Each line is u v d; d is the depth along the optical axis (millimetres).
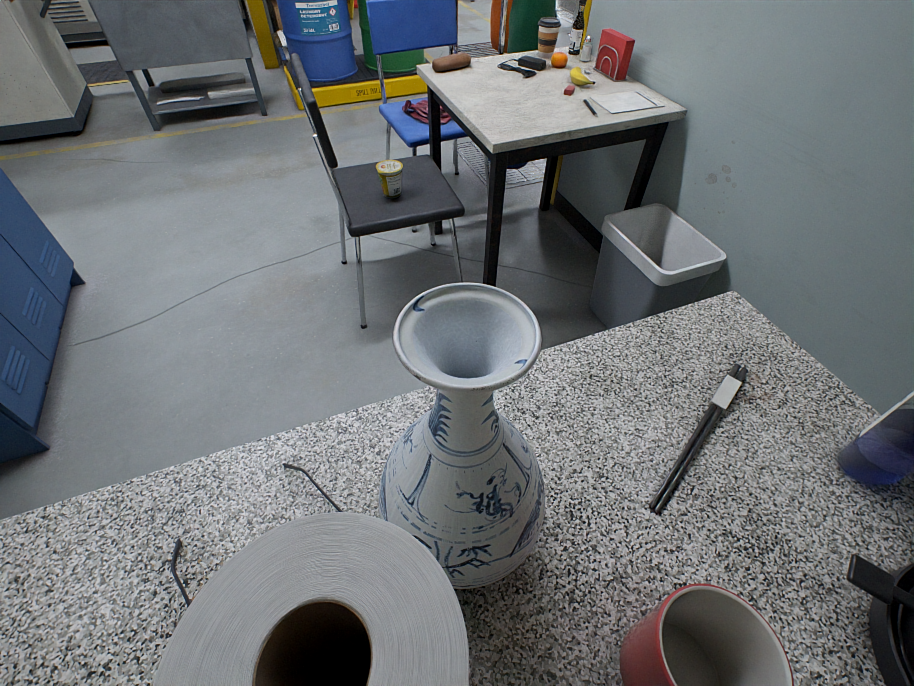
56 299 1713
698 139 1504
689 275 1471
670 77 1540
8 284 1471
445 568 308
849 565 369
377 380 1664
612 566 402
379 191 1662
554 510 435
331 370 1692
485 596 385
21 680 344
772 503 442
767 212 1351
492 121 1414
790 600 386
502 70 1715
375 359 1729
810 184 1219
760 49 1245
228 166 2696
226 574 184
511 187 2393
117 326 1828
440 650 167
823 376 546
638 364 555
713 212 1526
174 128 3025
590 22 1821
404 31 2029
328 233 2263
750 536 421
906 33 962
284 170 2672
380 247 2192
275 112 3212
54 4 3817
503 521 297
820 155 1178
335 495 442
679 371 549
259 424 1536
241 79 3236
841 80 1091
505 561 315
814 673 353
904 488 454
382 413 505
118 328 1821
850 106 1089
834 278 1227
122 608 376
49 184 2539
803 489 452
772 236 1357
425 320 235
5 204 1575
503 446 285
